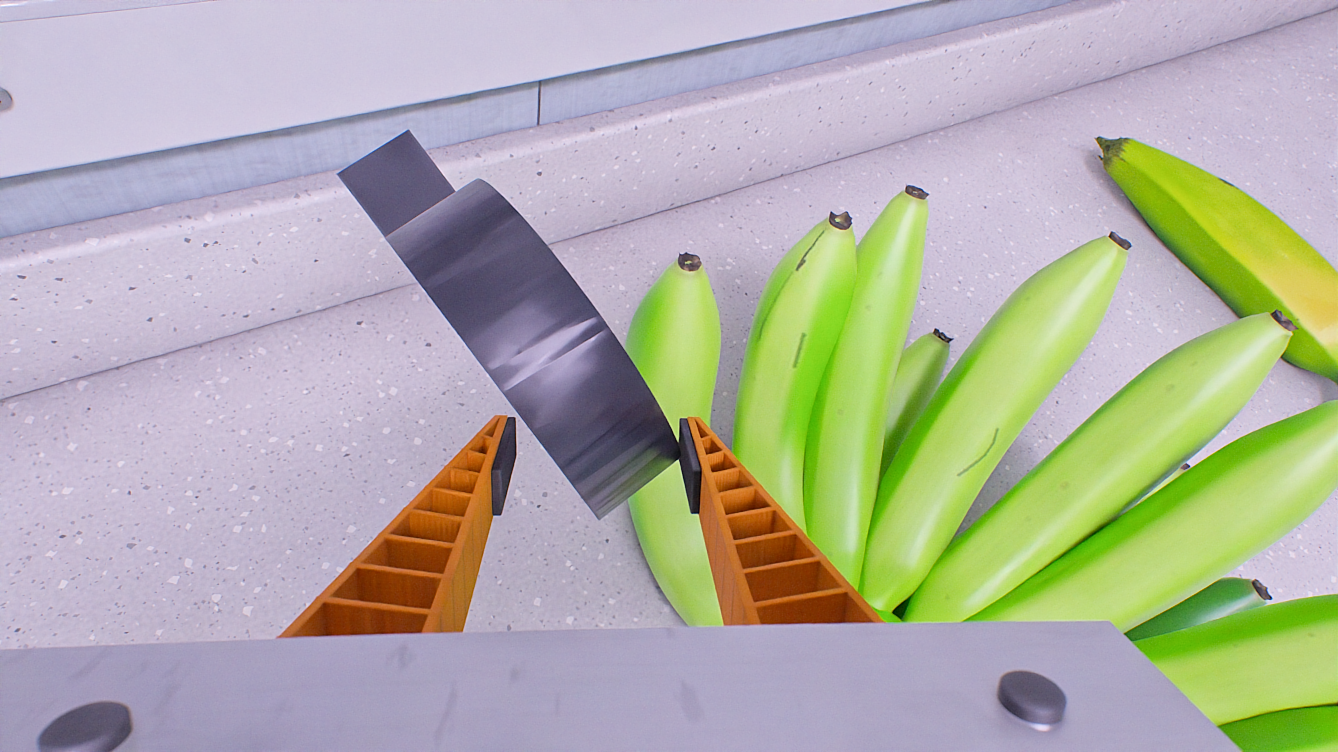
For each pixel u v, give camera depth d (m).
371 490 0.339
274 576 0.313
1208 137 0.609
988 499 0.398
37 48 0.241
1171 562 0.263
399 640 0.084
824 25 0.428
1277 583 0.406
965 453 0.293
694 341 0.280
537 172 0.379
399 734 0.072
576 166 0.389
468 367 0.379
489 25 0.310
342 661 0.081
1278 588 0.404
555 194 0.397
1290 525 0.250
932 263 0.480
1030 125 0.574
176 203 0.311
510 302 0.163
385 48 0.295
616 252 0.435
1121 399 0.281
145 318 0.330
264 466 0.335
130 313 0.325
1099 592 0.273
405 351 0.377
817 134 0.475
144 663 0.079
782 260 0.291
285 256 0.341
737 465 0.175
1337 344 0.461
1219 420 0.268
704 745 0.072
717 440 0.189
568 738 0.072
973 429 0.292
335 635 0.120
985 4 0.490
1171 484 0.273
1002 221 0.513
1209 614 0.307
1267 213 0.487
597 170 0.399
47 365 0.325
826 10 0.401
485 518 0.162
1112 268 0.272
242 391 0.351
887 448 0.331
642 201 0.438
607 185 0.412
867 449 0.303
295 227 0.332
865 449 0.303
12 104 0.249
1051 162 0.556
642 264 0.434
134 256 0.305
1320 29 0.734
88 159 0.273
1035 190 0.536
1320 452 0.241
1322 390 0.486
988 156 0.546
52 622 0.291
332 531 0.327
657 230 0.450
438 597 0.121
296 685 0.077
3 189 0.280
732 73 0.420
